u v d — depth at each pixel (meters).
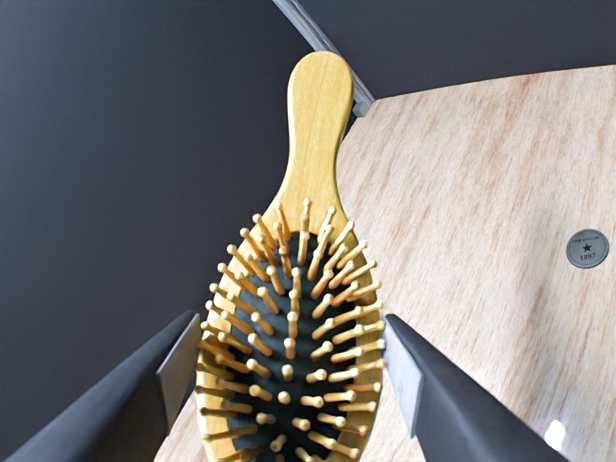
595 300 0.267
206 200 0.510
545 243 0.325
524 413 0.256
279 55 0.562
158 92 0.458
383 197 0.504
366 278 0.152
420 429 0.090
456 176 0.444
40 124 0.374
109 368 0.439
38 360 0.384
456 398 0.078
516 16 0.401
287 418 0.120
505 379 0.282
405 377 0.103
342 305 0.143
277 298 0.140
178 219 0.488
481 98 0.494
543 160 0.376
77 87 0.396
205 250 0.514
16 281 0.368
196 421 0.470
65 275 0.404
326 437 0.121
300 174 0.175
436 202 0.441
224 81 0.512
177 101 0.475
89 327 0.423
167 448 0.471
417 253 0.416
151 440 0.081
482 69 0.497
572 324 0.270
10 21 0.337
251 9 0.526
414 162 0.506
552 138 0.383
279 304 0.138
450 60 0.513
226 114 0.518
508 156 0.410
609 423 0.211
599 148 0.336
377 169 0.546
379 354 0.138
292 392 0.123
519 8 0.389
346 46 0.589
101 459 0.057
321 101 0.199
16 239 0.367
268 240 0.151
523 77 0.465
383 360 0.123
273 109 0.563
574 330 0.266
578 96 0.387
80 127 0.404
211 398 0.127
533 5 0.376
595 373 0.237
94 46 0.402
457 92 0.535
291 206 0.166
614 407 0.214
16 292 0.368
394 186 0.503
